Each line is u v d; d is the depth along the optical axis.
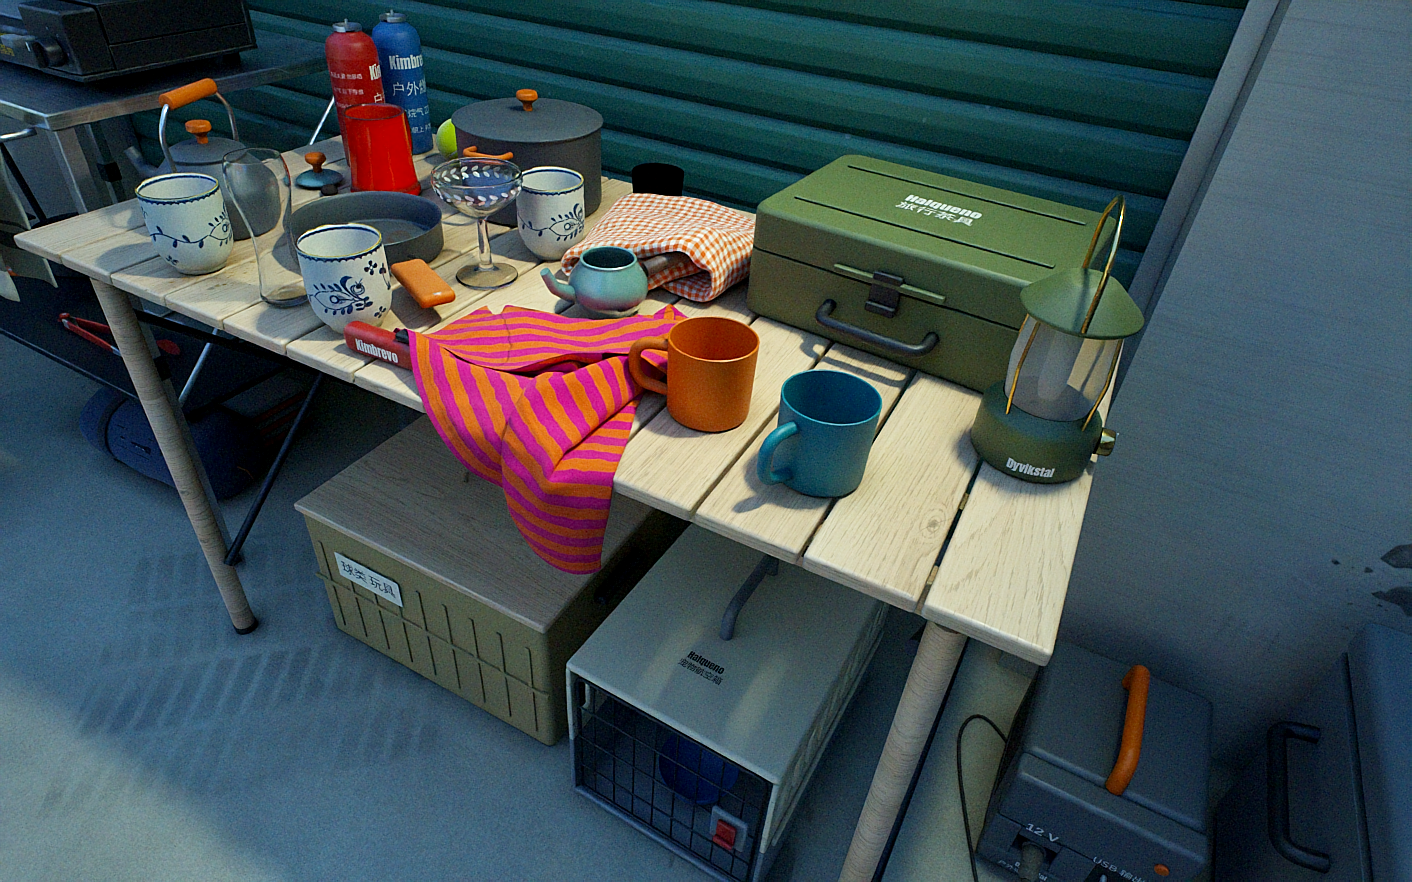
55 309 1.601
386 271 0.815
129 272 0.912
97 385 1.953
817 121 1.283
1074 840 1.035
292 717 1.273
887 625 1.485
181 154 0.954
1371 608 1.065
